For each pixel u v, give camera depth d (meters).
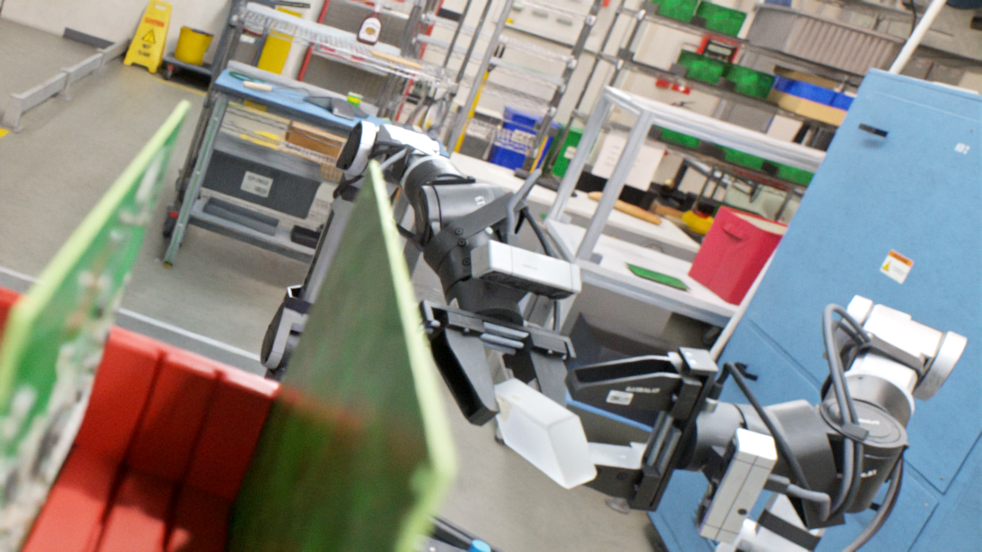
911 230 2.689
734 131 3.691
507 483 3.677
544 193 4.909
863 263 2.839
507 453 3.914
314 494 0.224
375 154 1.185
